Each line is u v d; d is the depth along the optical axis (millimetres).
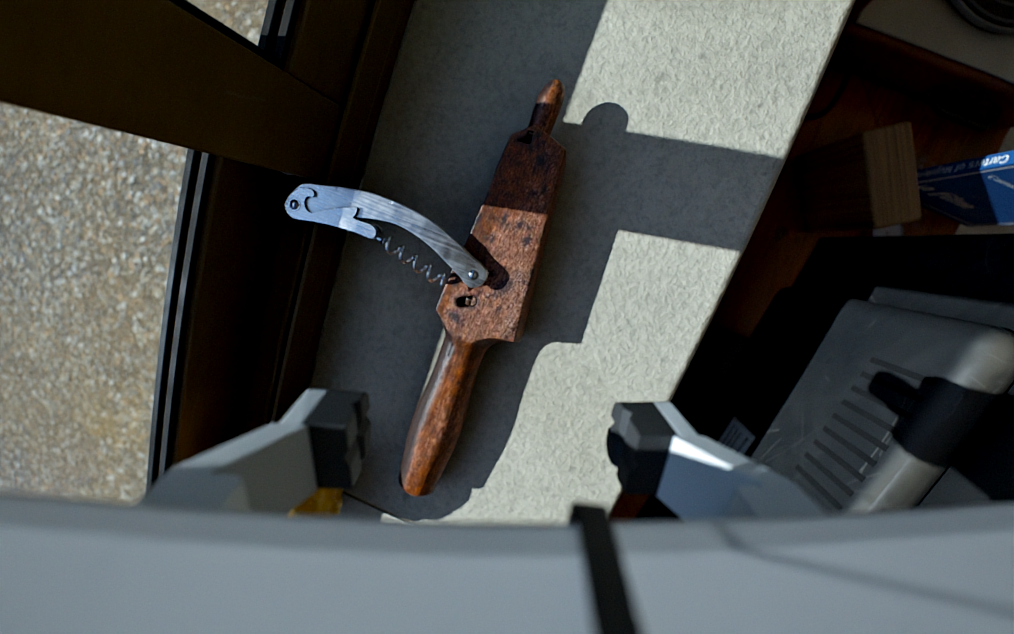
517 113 227
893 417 221
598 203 230
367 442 96
